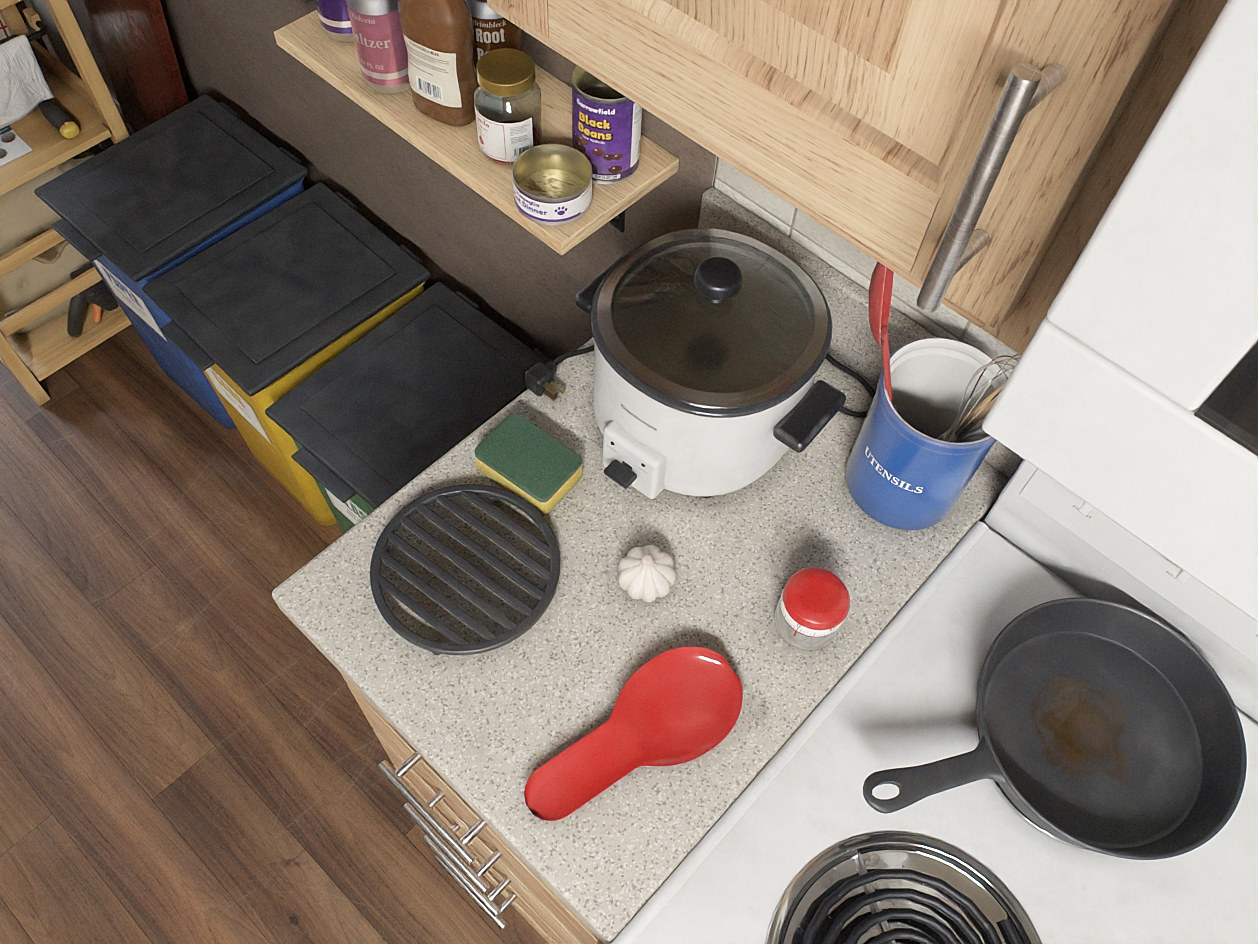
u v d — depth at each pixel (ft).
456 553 3.185
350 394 5.117
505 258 5.238
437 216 5.482
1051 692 3.051
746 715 3.017
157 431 6.952
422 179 5.331
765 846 2.826
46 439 6.873
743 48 1.802
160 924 5.349
